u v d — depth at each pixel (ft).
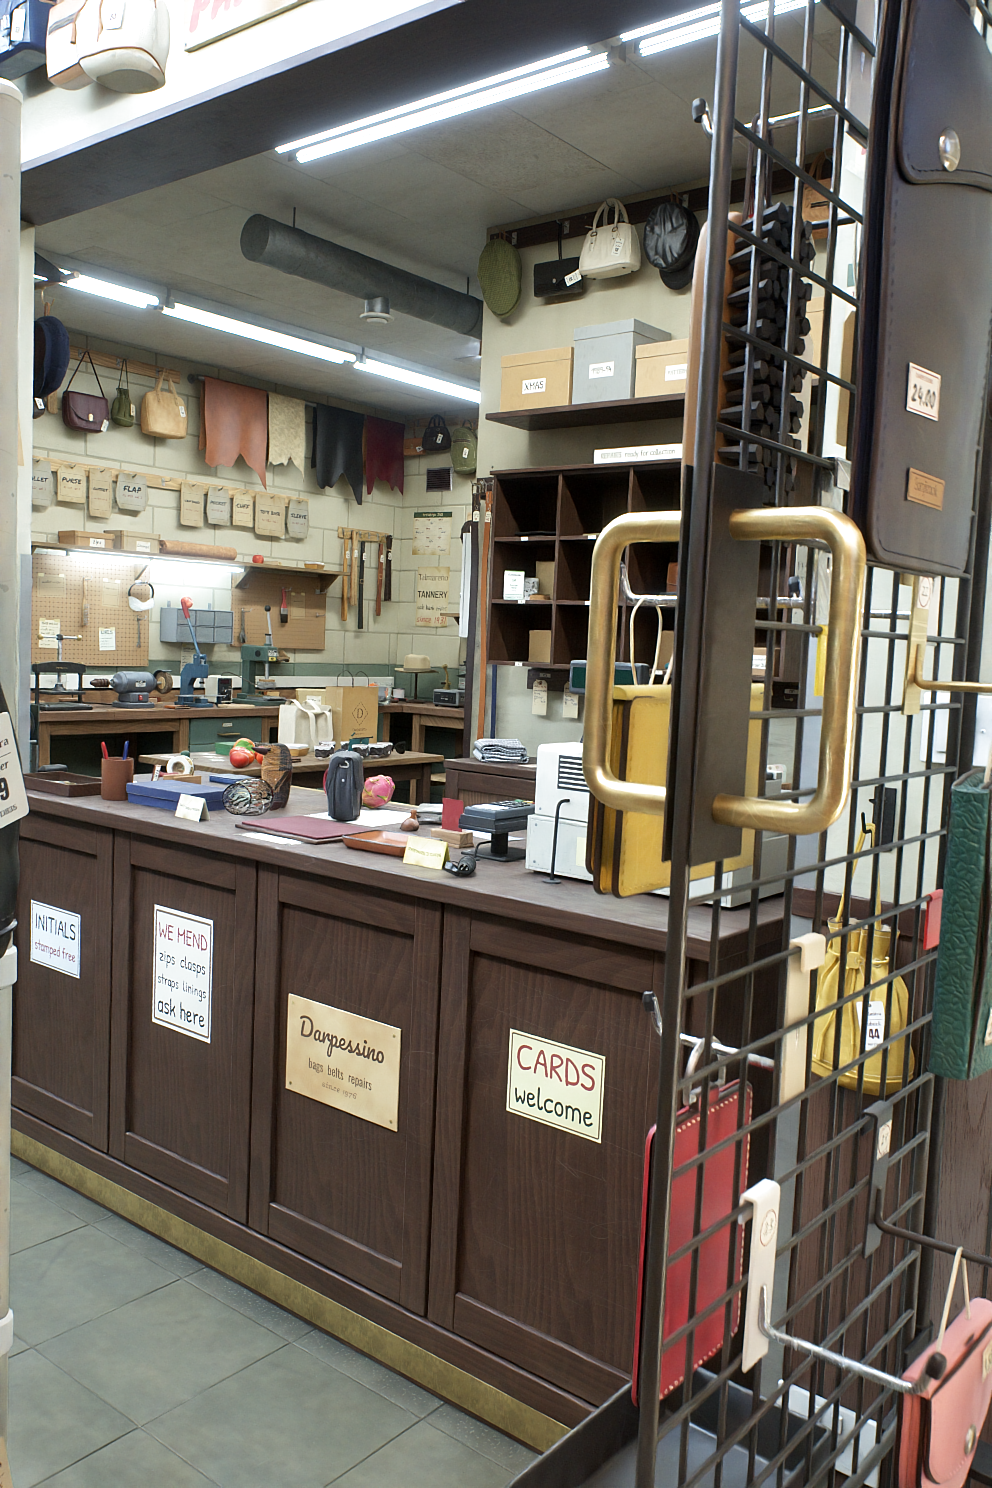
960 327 1.216
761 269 1.356
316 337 20.858
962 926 1.446
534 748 15.023
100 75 6.710
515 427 14.660
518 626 14.676
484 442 15.334
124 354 22.446
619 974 6.110
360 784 8.768
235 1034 8.039
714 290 1.113
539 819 7.043
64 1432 6.558
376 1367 7.264
